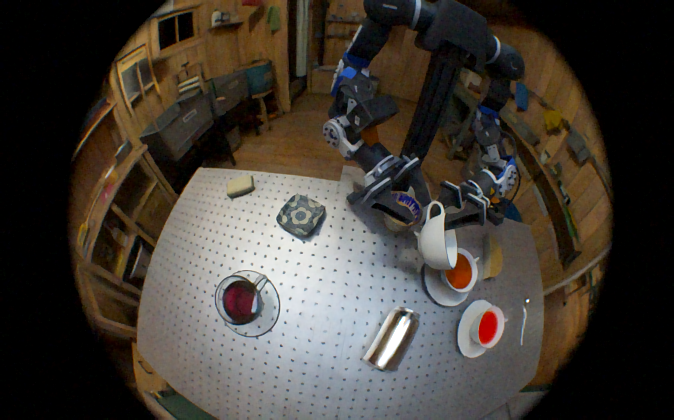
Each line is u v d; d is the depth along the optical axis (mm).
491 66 206
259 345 258
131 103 369
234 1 562
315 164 1535
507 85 202
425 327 296
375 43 255
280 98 1931
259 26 1019
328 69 2120
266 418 154
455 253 280
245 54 1339
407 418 166
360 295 334
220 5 468
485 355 233
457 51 201
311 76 2245
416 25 182
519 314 278
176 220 380
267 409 171
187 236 360
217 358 218
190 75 853
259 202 436
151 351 149
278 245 379
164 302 250
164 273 291
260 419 148
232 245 366
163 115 750
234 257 351
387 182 259
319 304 319
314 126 1893
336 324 299
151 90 512
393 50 1989
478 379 195
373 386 226
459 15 108
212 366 203
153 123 617
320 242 391
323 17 1544
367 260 376
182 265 316
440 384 212
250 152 1599
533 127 711
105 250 312
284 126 1879
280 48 1324
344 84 229
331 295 342
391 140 1849
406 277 358
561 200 414
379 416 178
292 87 2077
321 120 1982
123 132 410
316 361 254
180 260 322
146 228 663
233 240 373
